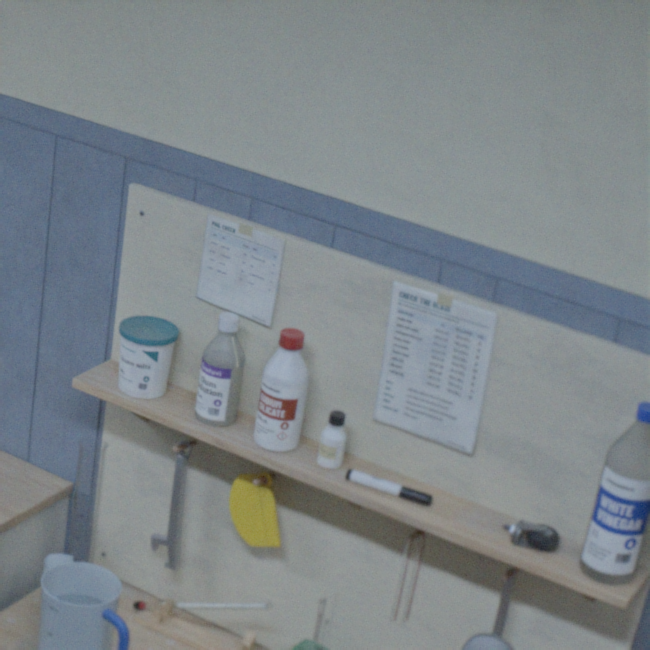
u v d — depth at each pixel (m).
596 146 2.161
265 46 2.457
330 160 2.429
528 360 2.274
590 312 2.215
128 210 2.662
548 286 2.249
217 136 2.545
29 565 2.848
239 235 2.537
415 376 2.393
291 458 2.468
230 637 2.704
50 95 2.731
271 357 2.480
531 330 2.261
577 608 2.297
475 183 2.288
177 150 2.597
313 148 2.443
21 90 2.767
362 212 2.414
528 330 2.264
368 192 2.400
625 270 2.170
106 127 2.674
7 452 2.966
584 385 2.225
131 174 2.663
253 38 2.467
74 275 2.781
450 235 2.332
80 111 2.700
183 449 2.695
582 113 2.164
